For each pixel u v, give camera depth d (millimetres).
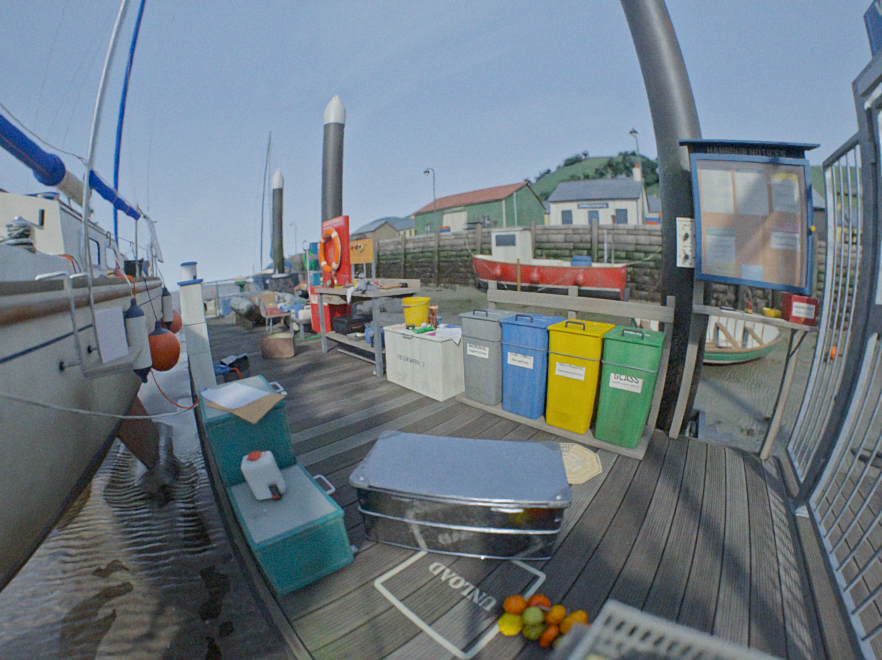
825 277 843
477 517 1006
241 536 1052
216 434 978
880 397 381
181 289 1636
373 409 2459
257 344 4594
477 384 2449
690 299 1687
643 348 1501
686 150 1461
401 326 2976
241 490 995
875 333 448
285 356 3874
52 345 505
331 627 704
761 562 595
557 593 827
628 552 936
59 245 874
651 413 1850
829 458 603
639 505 1194
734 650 140
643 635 551
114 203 1113
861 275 511
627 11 1344
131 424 2433
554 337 1905
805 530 600
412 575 971
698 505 1059
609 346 1650
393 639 684
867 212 430
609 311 1986
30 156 940
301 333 4857
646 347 1487
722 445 1468
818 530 504
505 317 2271
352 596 852
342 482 1548
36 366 418
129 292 1289
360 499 1099
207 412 1014
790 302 928
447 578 956
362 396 2710
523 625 662
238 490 992
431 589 905
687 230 1450
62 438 540
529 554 1005
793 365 1038
